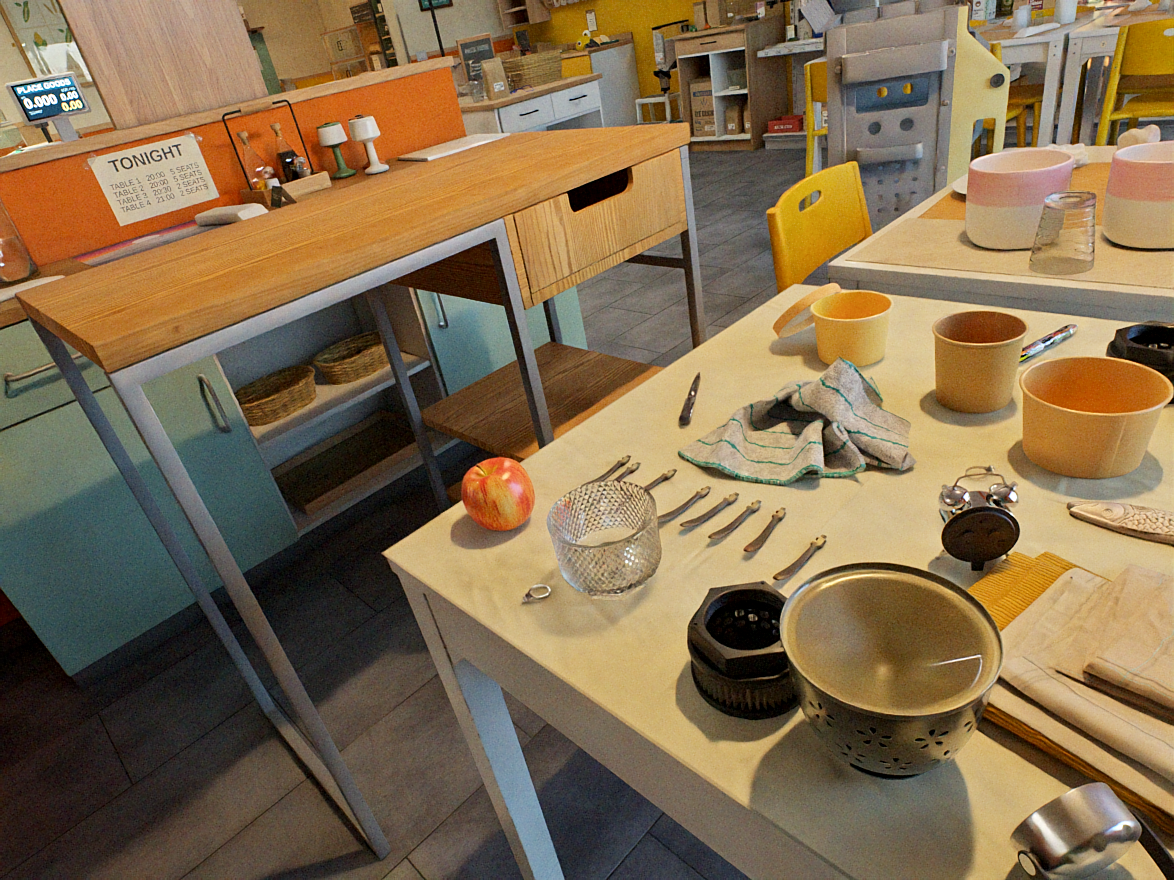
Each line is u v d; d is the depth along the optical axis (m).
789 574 0.616
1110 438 0.627
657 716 0.525
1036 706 0.456
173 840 1.381
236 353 2.186
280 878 1.276
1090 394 0.710
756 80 5.660
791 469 0.740
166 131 1.926
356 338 2.287
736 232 4.048
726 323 2.995
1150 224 1.023
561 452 0.869
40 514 1.576
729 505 0.722
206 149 2.012
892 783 0.452
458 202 1.089
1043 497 0.648
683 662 0.563
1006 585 0.556
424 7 7.059
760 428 0.823
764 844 0.477
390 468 2.242
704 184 5.171
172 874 1.321
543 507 0.778
